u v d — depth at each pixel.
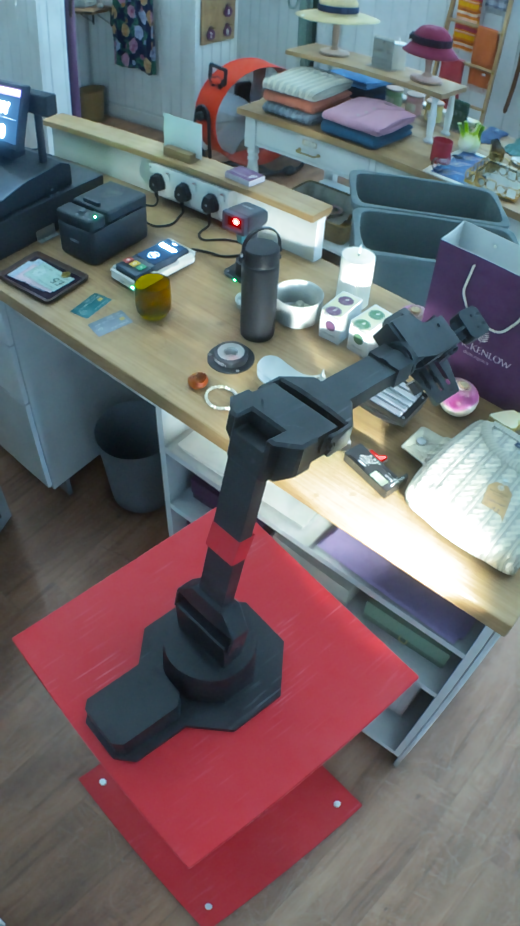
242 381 1.332
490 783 1.688
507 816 1.621
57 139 1.971
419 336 0.831
